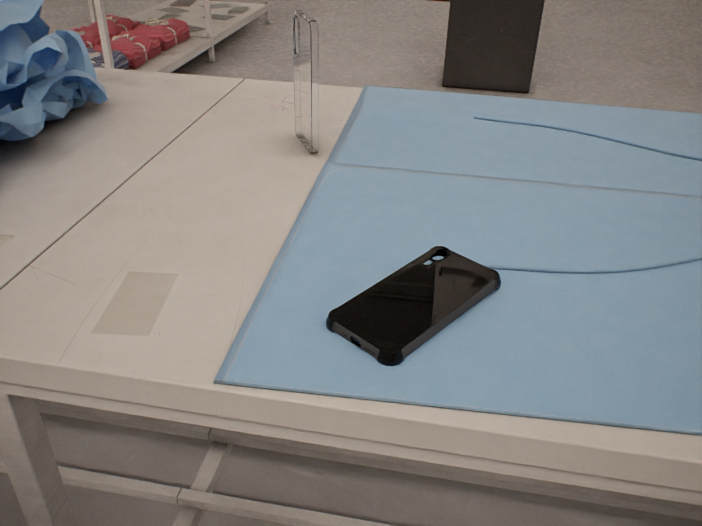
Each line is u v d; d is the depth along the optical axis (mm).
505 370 478
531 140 886
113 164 789
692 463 411
